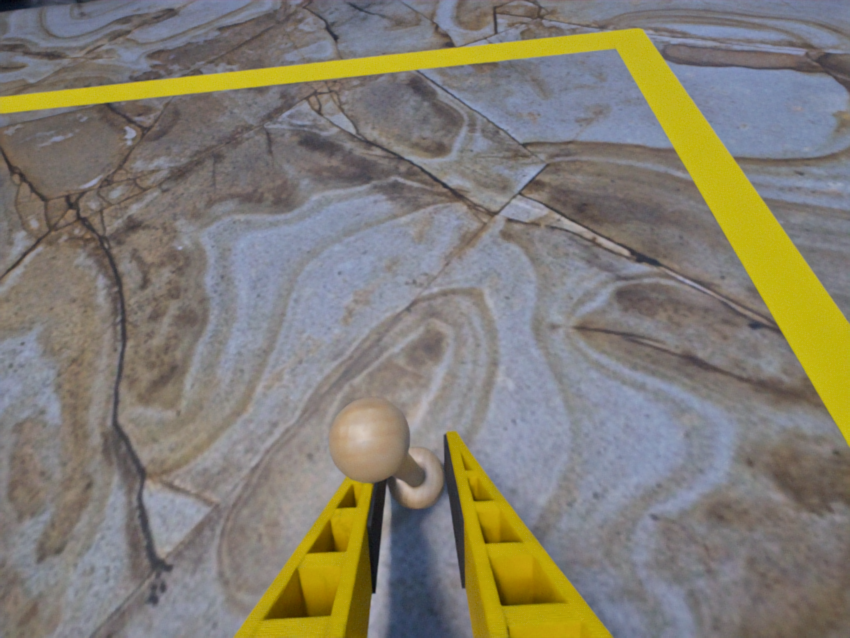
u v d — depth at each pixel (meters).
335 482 0.146
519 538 0.076
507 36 0.323
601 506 0.135
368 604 0.080
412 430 0.154
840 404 0.146
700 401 0.151
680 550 0.126
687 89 0.261
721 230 0.195
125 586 0.134
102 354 0.187
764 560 0.123
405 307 0.186
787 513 0.129
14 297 0.212
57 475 0.157
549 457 0.145
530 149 0.242
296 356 0.177
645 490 0.136
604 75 0.279
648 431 0.147
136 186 0.256
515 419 0.153
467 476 0.100
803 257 0.182
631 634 0.116
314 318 0.187
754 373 0.155
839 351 0.156
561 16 0.334
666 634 0.115
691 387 0.154
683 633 0.115
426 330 0.178
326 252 0.210
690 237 0.194
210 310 0.195
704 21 0.308
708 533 0.128
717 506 0.132
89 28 0.413
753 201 0.203
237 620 0.126
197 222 0.232
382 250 0.207
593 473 0.140
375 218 0.221
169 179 0.257
